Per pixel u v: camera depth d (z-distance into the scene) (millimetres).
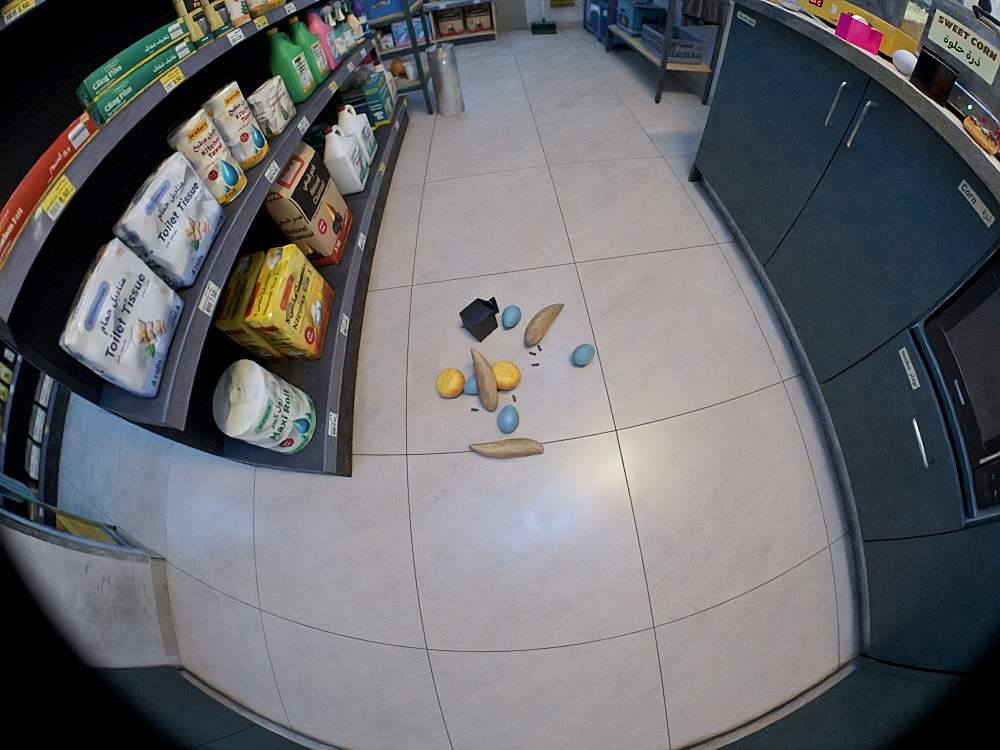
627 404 912
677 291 1128
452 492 782
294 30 791
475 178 1542
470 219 1380
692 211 1359
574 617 561
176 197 393
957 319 327
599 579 624
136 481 603
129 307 277
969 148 230
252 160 655
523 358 1015
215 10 411
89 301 196
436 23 2935
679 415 878
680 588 579
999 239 208
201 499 657
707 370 950
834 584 453
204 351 673
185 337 374
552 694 405
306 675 347
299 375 793
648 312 1086
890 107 413
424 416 913
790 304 906
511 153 1651
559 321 1085
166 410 295
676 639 482
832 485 658
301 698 271
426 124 1912
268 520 672
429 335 1073
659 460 807
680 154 1614
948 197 319
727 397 892
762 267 1042
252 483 738
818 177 710
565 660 478
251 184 618
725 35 1555
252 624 417
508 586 623
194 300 422
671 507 724
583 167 1555
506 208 1407
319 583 577
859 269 611
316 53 906
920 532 272
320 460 657
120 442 685
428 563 657
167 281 404
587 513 738
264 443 558
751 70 859
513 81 2233
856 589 406
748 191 1054
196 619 331
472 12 2786
